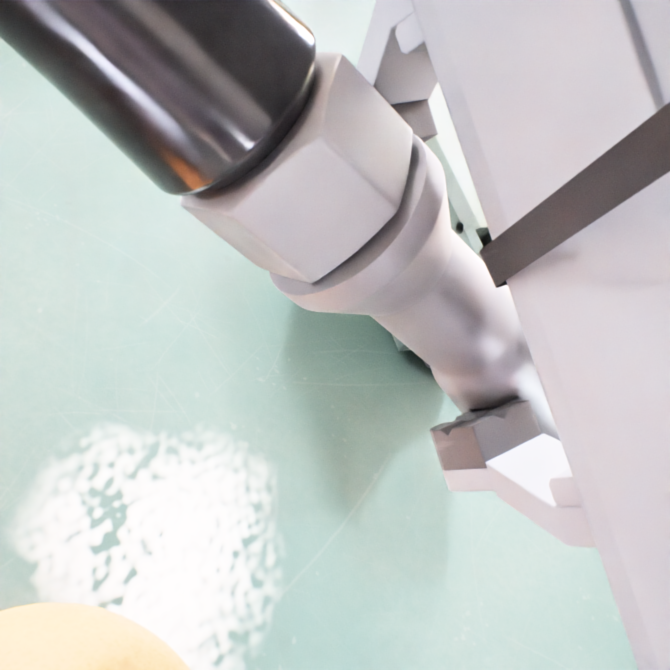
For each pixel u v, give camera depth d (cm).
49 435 26.7
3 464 25.5
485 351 18.2
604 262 12.8
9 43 12.6
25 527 24.8
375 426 33.5
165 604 25.5
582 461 14.3
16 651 16.5
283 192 14.1
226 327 32.5
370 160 14.6
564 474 16.0
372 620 28.7
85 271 30.7
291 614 27.4
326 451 31.7
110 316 30.2
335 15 49.0
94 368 28.8
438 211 15.6
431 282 16.6
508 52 13.2
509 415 18.3
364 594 29.1
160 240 33.3
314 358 33.9
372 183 14.4
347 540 30.0
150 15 12.1
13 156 32.0
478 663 29.9
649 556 13.6
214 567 26.9
